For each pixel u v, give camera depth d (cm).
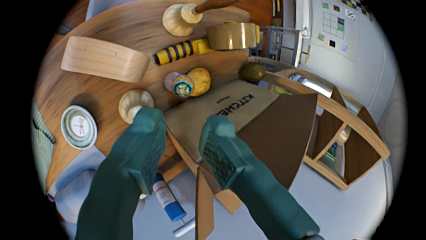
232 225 27.3
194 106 25.3
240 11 21.6
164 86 21.5
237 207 30.9
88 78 8.2
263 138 14.2
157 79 19.5
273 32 80.7
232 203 30.7
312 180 34.9
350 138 35.8
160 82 20.4
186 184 39.8
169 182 40.0
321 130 45.0
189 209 31.9
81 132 9.4
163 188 25.7
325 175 32.0
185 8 10.5
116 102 14.9
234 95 28.4
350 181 20.0
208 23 19.2
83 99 8.7
